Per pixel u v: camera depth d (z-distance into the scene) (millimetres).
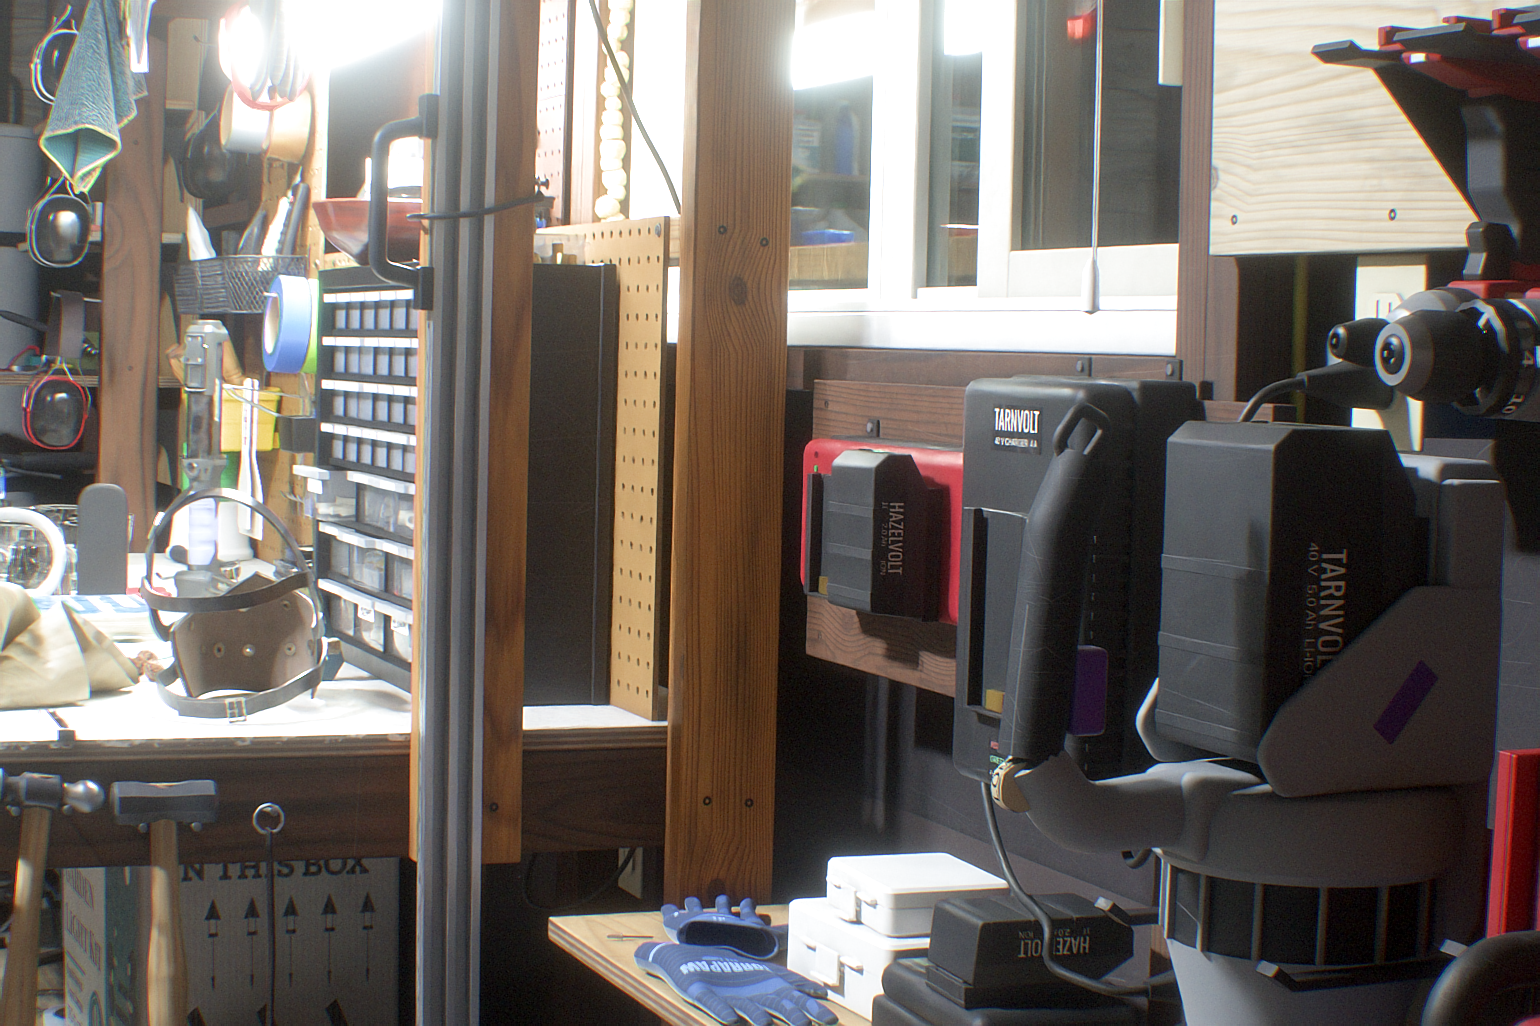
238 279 3527
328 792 2199
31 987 2072
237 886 2863
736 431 2270
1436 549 1368
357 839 2211
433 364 2145
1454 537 1355
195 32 5069
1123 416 1666
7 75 6700
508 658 2208
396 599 2554
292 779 2186
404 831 2226
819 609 2247
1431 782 1359
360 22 2856
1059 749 1331
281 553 3771
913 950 1862
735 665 2285
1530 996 1360
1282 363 1692
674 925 2094
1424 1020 897
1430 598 1350
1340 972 1321
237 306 3526
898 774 2353
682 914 2097
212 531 3223
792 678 2577
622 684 2395
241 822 2172
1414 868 1335
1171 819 1353
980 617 1775
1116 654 1674
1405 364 1172
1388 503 1350
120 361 3934
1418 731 1353
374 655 2584
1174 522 1411
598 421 2403
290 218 3560
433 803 2187
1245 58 1628
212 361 3193
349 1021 2926
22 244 5654
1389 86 1345
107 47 3624
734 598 2280
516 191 2182
